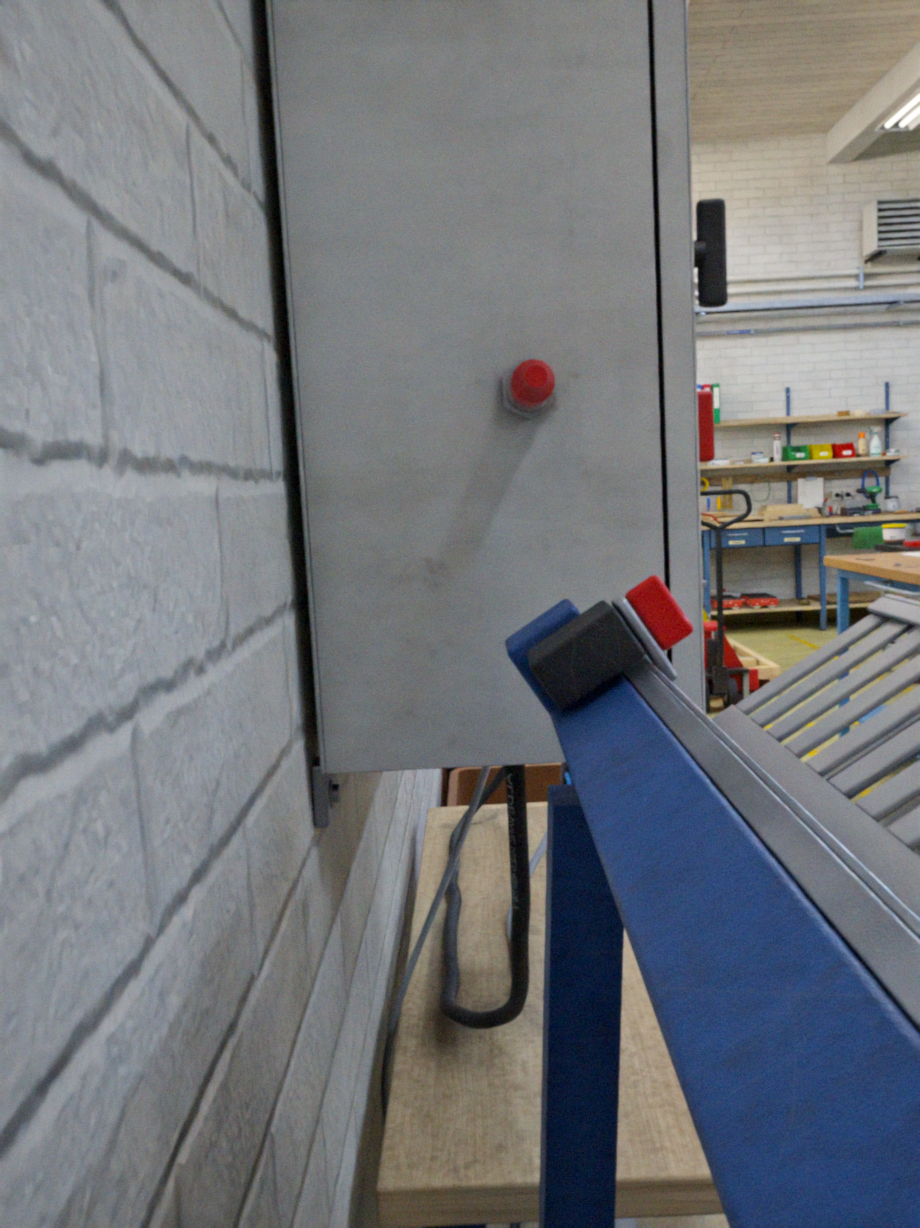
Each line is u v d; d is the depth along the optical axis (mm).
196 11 458
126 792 318
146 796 336
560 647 454
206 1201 379
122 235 341
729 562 8979
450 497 609
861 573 4450
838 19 6392
